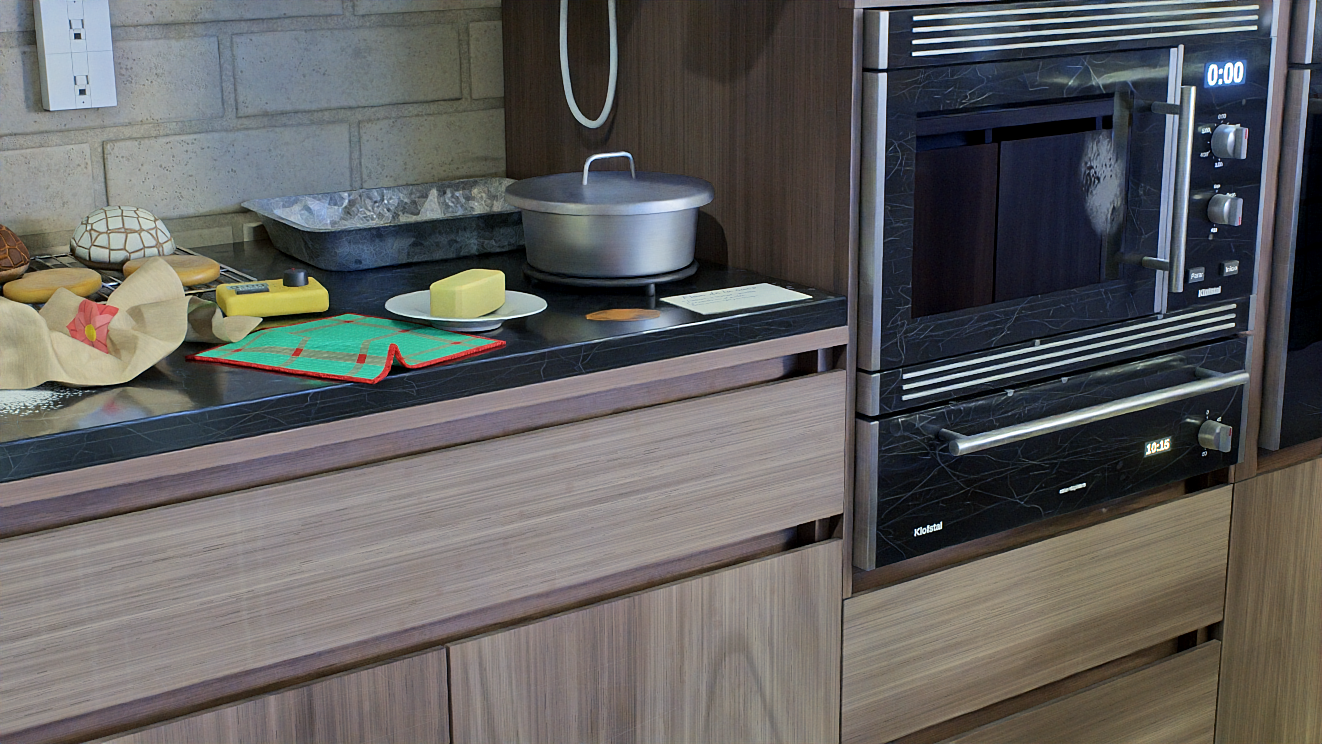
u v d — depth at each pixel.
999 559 1.964
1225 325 2.077
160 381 1.463
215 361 1.521
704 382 1.739
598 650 1.663
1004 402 1.887
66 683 1.367
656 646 1.703
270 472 1.489
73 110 1.913
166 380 1.466
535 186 1.788
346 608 1.497
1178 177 1.910
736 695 1.776
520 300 1.671
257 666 1.459
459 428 1.587
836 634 1.840
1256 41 2.009
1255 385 2.172
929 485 1.846
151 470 1.372
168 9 1.950
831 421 1.776
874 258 1.737
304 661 1.541
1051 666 2.054
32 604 1.339
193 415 1.383
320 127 2.081
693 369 1.661
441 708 1.573
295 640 1.475
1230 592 2.229
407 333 1.606
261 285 1.699
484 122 2.206
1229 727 2.287
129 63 1.938
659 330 1.629
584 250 1.742
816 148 1.759
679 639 1.718
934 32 1.723
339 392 1.452
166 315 1.505
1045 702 2.074
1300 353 2.178
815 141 1.759
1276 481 2.238
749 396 1.707
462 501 1.542
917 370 1.802
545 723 1.644
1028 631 2.017
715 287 1.794
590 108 2.064
